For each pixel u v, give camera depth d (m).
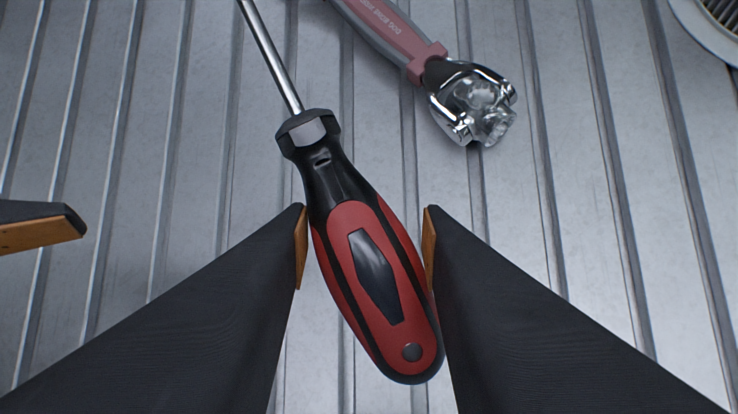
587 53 0.390
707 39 0.365
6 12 0.467
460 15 0.416
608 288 0.324
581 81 0.371
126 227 0.383
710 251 0.325
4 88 0.439
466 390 0.101
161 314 0.103
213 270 0.122
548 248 0.349
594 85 0.382
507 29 0.392
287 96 0.164
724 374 0.312
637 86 0.364
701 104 0.354
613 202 0.353
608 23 0.382
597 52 0.380
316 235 0.160
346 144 0.393
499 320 0.103
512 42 0.388
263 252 0.132
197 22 0.434
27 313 0.372
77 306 0.368
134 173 0.396
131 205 0.388
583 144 0.356
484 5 0.402
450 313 0.121
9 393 0.082
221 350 0.092
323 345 0.337
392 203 0.361
